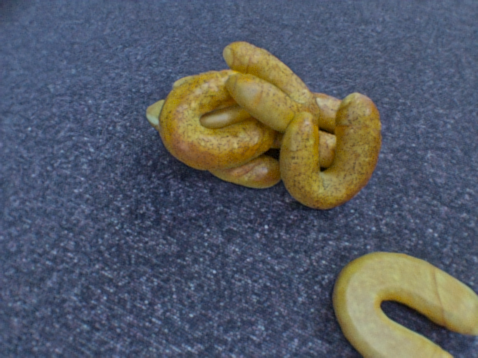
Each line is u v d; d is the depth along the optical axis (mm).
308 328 342
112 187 442
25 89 547
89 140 484
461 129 456
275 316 350
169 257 389
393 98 491
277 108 342
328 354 330
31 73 566
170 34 597
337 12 602
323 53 549
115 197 434
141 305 363
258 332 343
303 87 400
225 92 364
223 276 374
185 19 617
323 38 568
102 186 443
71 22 633
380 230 390
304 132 336
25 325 360
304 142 338
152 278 377
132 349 342
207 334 345
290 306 354
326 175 381
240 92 338
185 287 370
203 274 376
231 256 385
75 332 353
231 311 355
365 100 331
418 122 467
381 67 525
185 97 350
